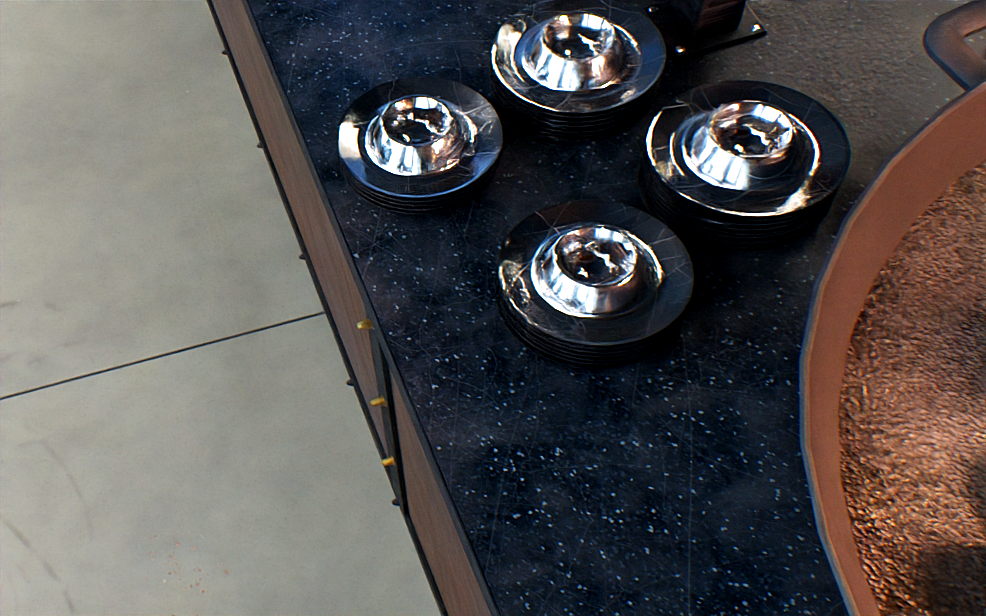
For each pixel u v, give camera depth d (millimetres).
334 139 943
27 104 2200
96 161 2099
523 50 906
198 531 1715
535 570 745
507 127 917
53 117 2171
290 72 987
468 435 797
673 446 768
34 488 1799
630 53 885
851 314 731
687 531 740
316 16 1013
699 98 839
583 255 804
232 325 1876
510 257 816
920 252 749
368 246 887
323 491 1709
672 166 817
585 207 824
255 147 2046
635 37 894
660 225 805
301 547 1674
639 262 774
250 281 1911
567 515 758
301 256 1773
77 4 2308
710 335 801
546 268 794
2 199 2096
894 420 700
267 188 1998
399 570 1631
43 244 2029
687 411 778
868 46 892
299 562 1663
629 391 792
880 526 673
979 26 778
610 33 874
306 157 965
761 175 788
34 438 1842
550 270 789
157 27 2235
